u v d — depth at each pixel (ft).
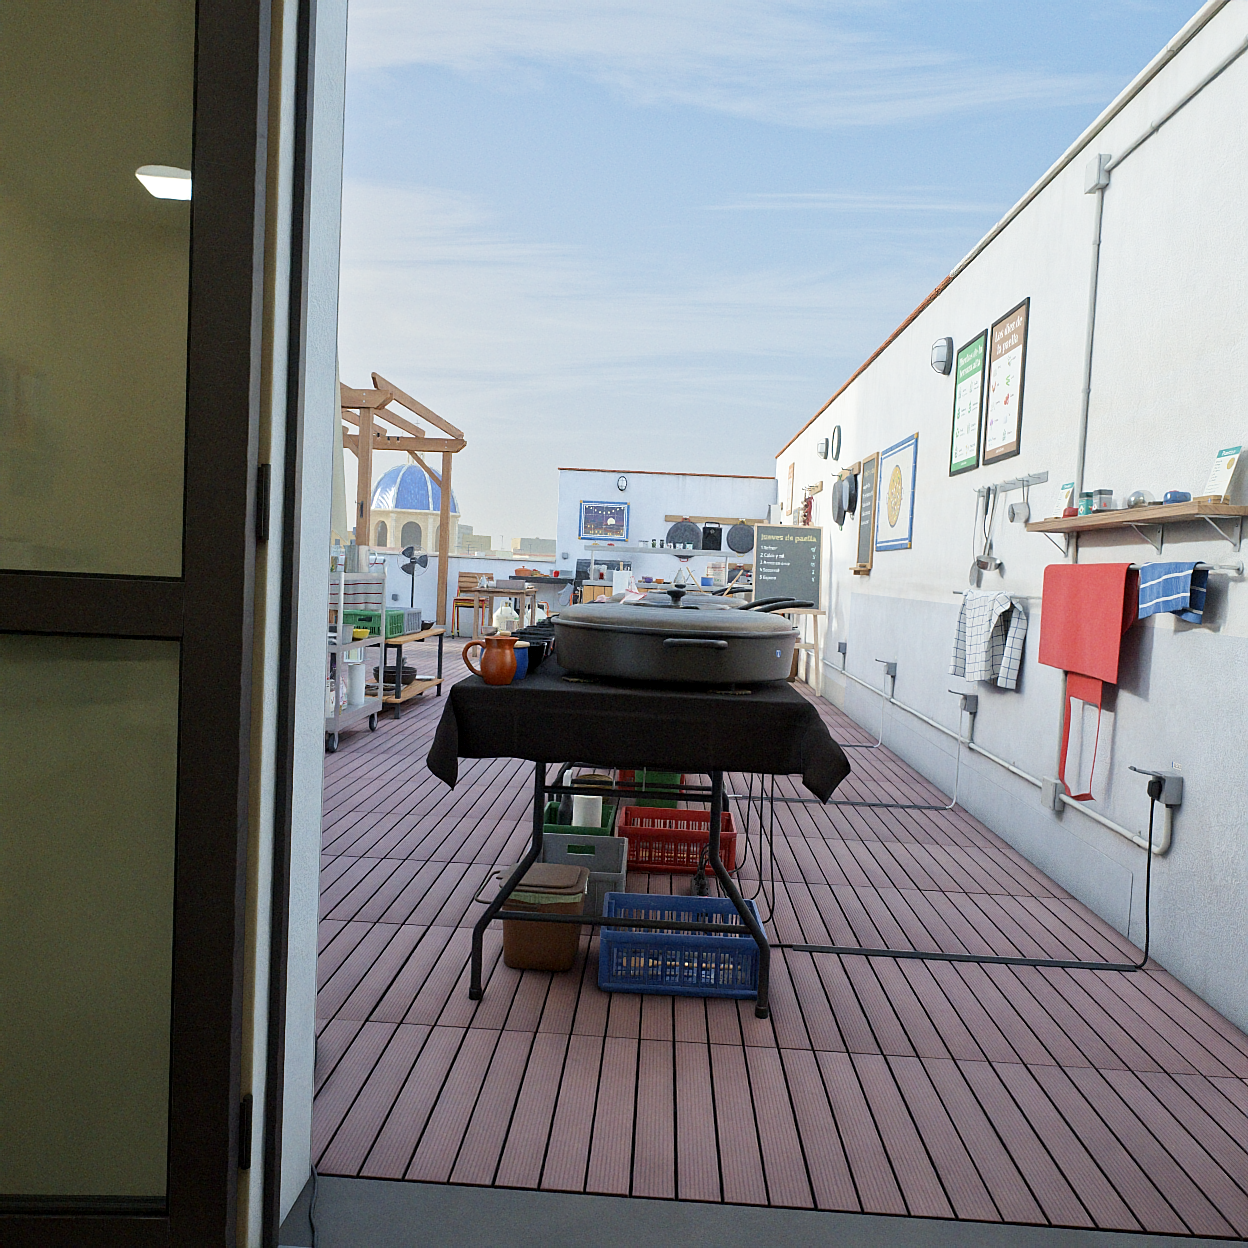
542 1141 5.865
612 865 10.722
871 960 8.911
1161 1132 6.288
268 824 4.603
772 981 8.342
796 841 12.804
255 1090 4.606
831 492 29.249
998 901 10.756
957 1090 6.692
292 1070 5.082
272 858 4.672
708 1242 5.048
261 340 4.329
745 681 7.364
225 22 4.116
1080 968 8.953
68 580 4.205
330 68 4.912
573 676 7.831
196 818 4.288
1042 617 11.743
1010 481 13.854
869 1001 8.038
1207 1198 5.645
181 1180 4.371
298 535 4.652
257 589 4.456
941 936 9.596
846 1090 6.617
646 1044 7.128
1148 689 9.671
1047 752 12.094
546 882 8.364
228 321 4.182
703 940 7.910
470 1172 5.536
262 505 4.376
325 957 8.399
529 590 35.942
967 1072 6.946
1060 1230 5.276
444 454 43.965
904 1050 7.225
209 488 4.215
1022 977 8.682
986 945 9.419
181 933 4.312
